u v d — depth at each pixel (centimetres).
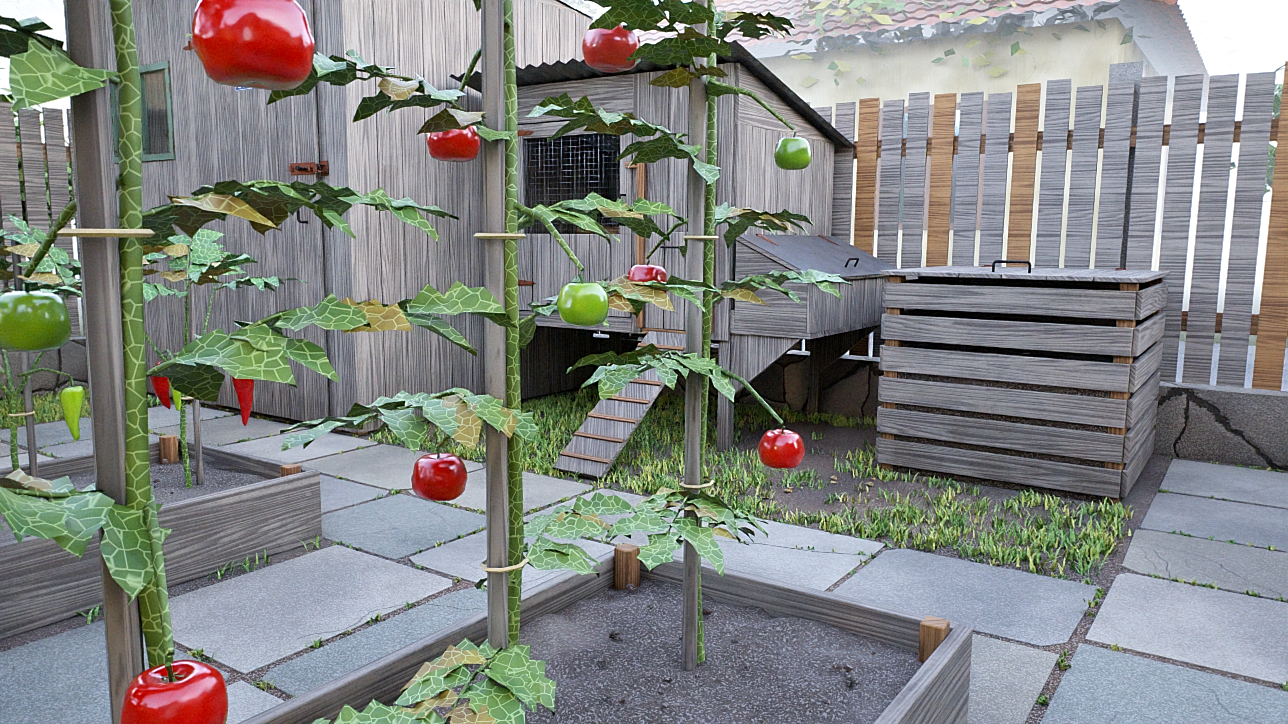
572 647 158.4
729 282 156.8
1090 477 298.3
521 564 112.4
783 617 170.4
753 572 234.2
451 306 82.7
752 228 363.4
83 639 192.5
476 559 242.0
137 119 69.2
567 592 176.3
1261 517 284.8
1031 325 303.3
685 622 152.2
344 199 84.0
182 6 423.5
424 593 218.7
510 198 106.8
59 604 201.3
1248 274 344.5
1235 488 317.7
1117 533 267.4
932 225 408.9
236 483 263.4
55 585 200.3
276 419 421.4
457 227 422.5
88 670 178.9
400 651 144.5
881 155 418.4
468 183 425.8
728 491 303.8
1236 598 219.8
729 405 363.9
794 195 391.8
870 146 420.9
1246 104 339.0
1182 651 191.1
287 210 86.5
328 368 73.5
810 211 406.5
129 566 65.1
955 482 323.8
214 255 242.9
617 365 133.2
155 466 283.4
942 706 143.1
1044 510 291.2
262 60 56.4
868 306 386.0
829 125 400.6
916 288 323.6
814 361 434.3
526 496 300.8
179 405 233.5
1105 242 370.5
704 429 152.0
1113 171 366.1
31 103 58.5
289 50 57.1
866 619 164.9
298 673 178.4
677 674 149.6
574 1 1413.3
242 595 216.6
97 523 63.0
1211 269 351.0
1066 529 272.2
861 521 271.5
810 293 337.8
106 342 67.4
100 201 66.2
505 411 104.8
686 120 357.3
